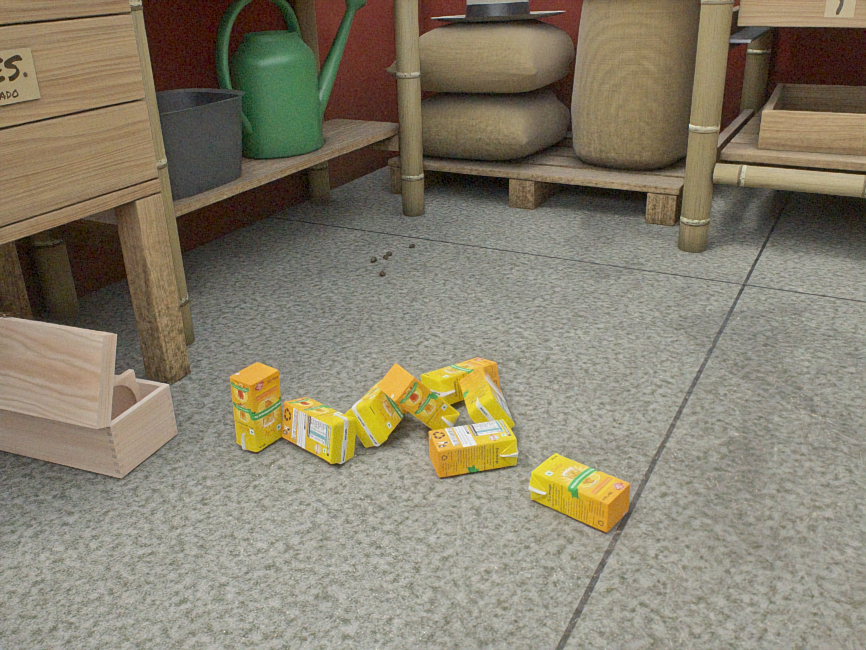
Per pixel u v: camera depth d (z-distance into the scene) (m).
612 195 2.228
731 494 1.006
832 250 1.785
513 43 2.034
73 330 1.020
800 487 1.015
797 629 0.806
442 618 0.832
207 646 0.807
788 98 2.034
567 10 2.431
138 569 0.912
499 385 1.242
